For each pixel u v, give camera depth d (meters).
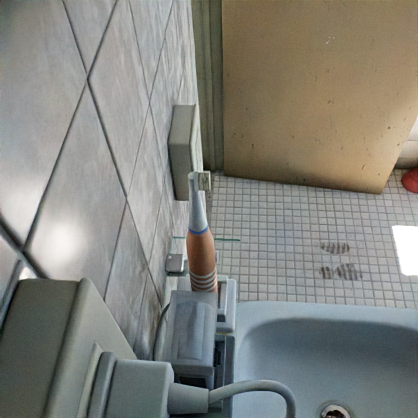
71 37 0.215
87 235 0.250
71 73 0.217
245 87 1.618
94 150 0.258
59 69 0.203
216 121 1.839
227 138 1.855
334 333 0.885
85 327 0.165
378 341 0.886
